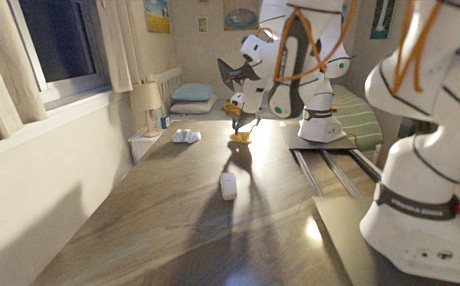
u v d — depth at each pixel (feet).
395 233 1.469
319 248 1.715
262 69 2.061
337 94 7.100
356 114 5.797
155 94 4.965
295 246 1.738
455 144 1.156
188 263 1.629
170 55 8.355
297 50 1.478
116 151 4.840
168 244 1.790
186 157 3.179
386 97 1.370
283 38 1.465
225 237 1.839
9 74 2.401
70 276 1.562
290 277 1.509
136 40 5.041
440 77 1.151
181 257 1.677
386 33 6.389
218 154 3.238
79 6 4.260
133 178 2.709
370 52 7.309
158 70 7.191
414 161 1.316
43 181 3.077
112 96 4.604
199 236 1.856
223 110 7.771
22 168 2.784
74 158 3.639
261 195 2.334
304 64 1.569
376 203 1.604
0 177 2.532
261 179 2.609
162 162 3.062
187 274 1.550
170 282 1.501
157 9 6.893
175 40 8.877
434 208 1.335
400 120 5.893
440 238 1.365
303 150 3.278
